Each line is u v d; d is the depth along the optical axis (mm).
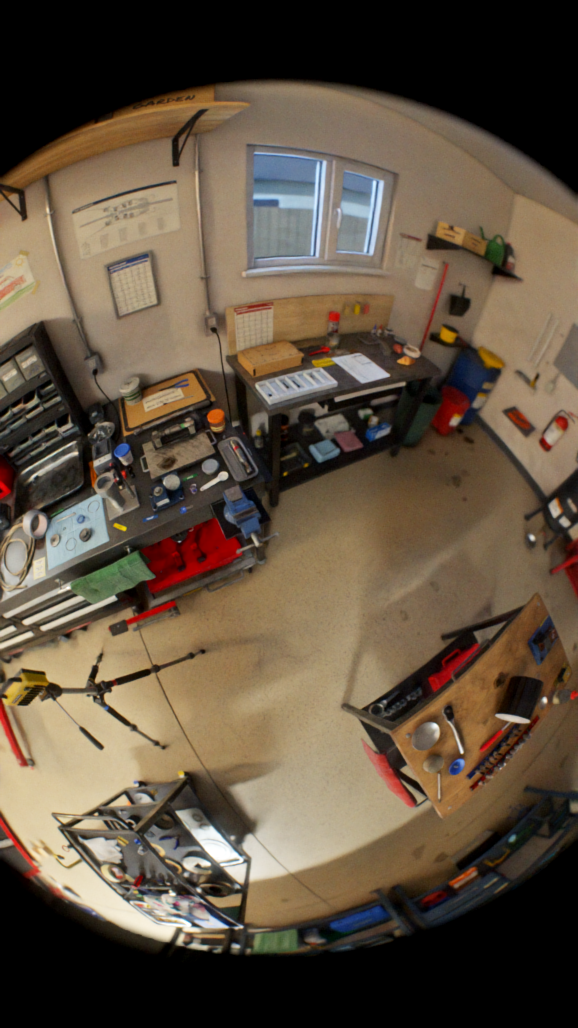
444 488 2140
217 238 822
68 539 911
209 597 1704
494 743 579
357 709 1165
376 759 680
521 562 1822
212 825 868
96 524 948
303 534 1921
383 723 820
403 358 1443
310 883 657
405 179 605
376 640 1591
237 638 1592
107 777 1045
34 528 929
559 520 1608
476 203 685
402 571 1804
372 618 1657
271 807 1060
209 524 1641
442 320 1788
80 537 910
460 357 2092
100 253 631
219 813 1017
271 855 836
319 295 1295
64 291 682
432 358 2188
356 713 1111
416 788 697
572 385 1311
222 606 1681
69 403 1011
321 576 1786
